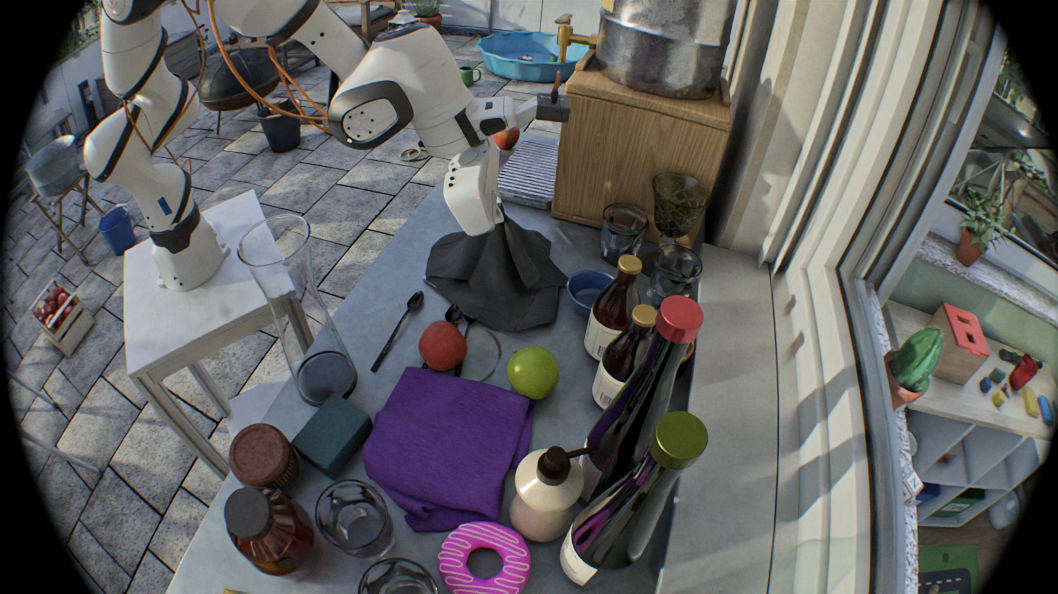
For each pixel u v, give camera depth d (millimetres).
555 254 871
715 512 496
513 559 466
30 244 1972
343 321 723
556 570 489
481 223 614
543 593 468
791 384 632
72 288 1756
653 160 794
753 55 807
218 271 817
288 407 604
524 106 601
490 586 440
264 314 784
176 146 2852
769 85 646
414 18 4060
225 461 938
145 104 547
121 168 541
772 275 801
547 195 995
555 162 1052
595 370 698
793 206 734
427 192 2474
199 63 3956
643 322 534
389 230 2236
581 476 452
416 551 490
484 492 521
